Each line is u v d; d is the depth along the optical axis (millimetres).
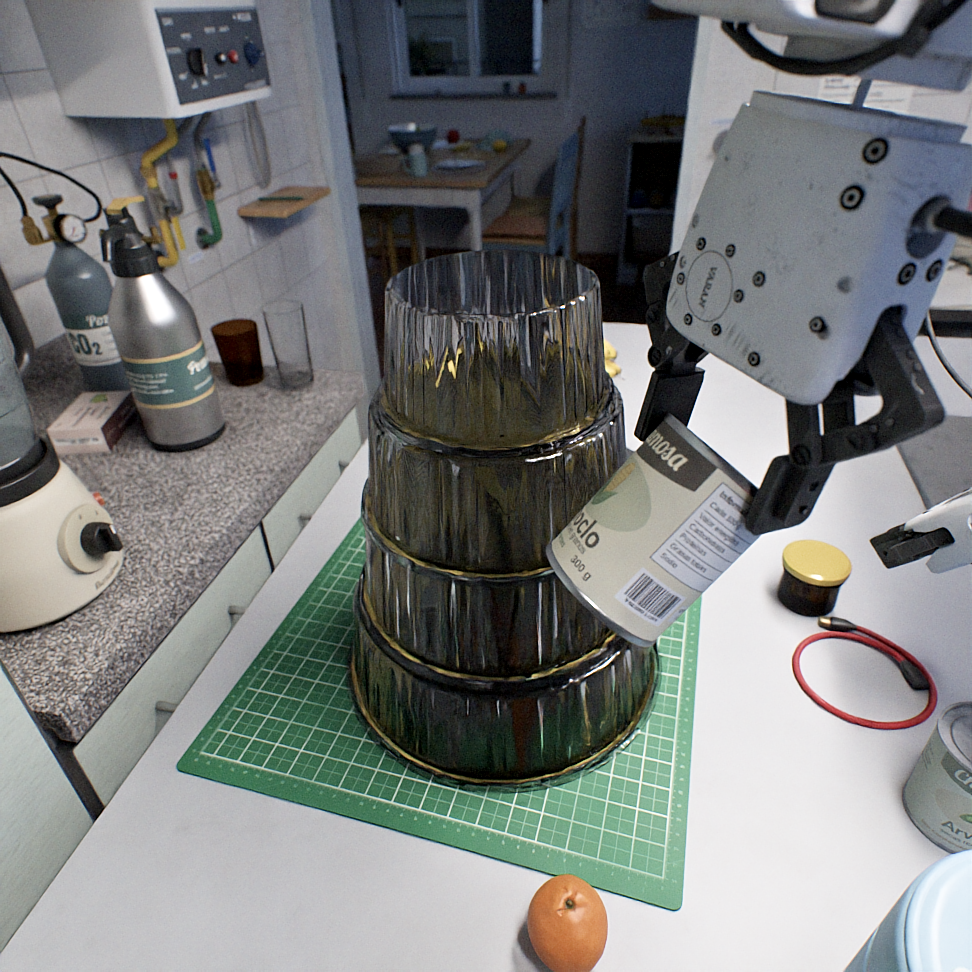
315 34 1972
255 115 1859
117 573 808
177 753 666
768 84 1802
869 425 276
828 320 266
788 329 281
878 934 375
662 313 364
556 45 3981
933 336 558
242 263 1861
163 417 1015
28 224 1024
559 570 355
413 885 560
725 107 1848
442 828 593
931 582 824
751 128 283
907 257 254
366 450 1107
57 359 1290
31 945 537
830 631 757
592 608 343
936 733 558
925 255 259
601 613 342
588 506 366
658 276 364
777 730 666
